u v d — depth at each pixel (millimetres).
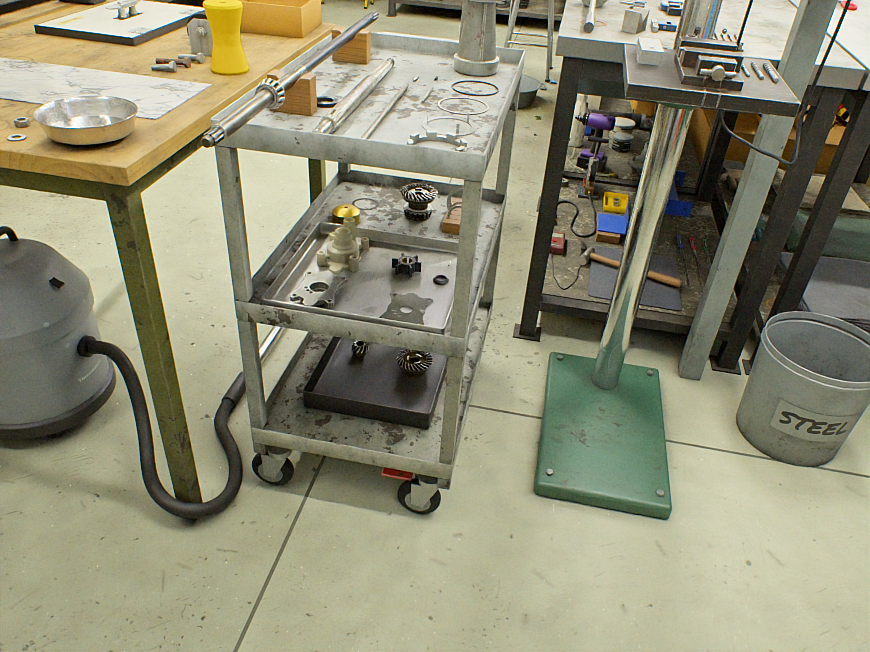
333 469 1703
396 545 1535
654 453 1752
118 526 1531
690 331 2036
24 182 1125
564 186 2817
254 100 1094
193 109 1248
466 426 1855
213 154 3219
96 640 1320
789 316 1860
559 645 1369
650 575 1512
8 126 1131
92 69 1391
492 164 3327
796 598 1488
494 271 1916
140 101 1257
